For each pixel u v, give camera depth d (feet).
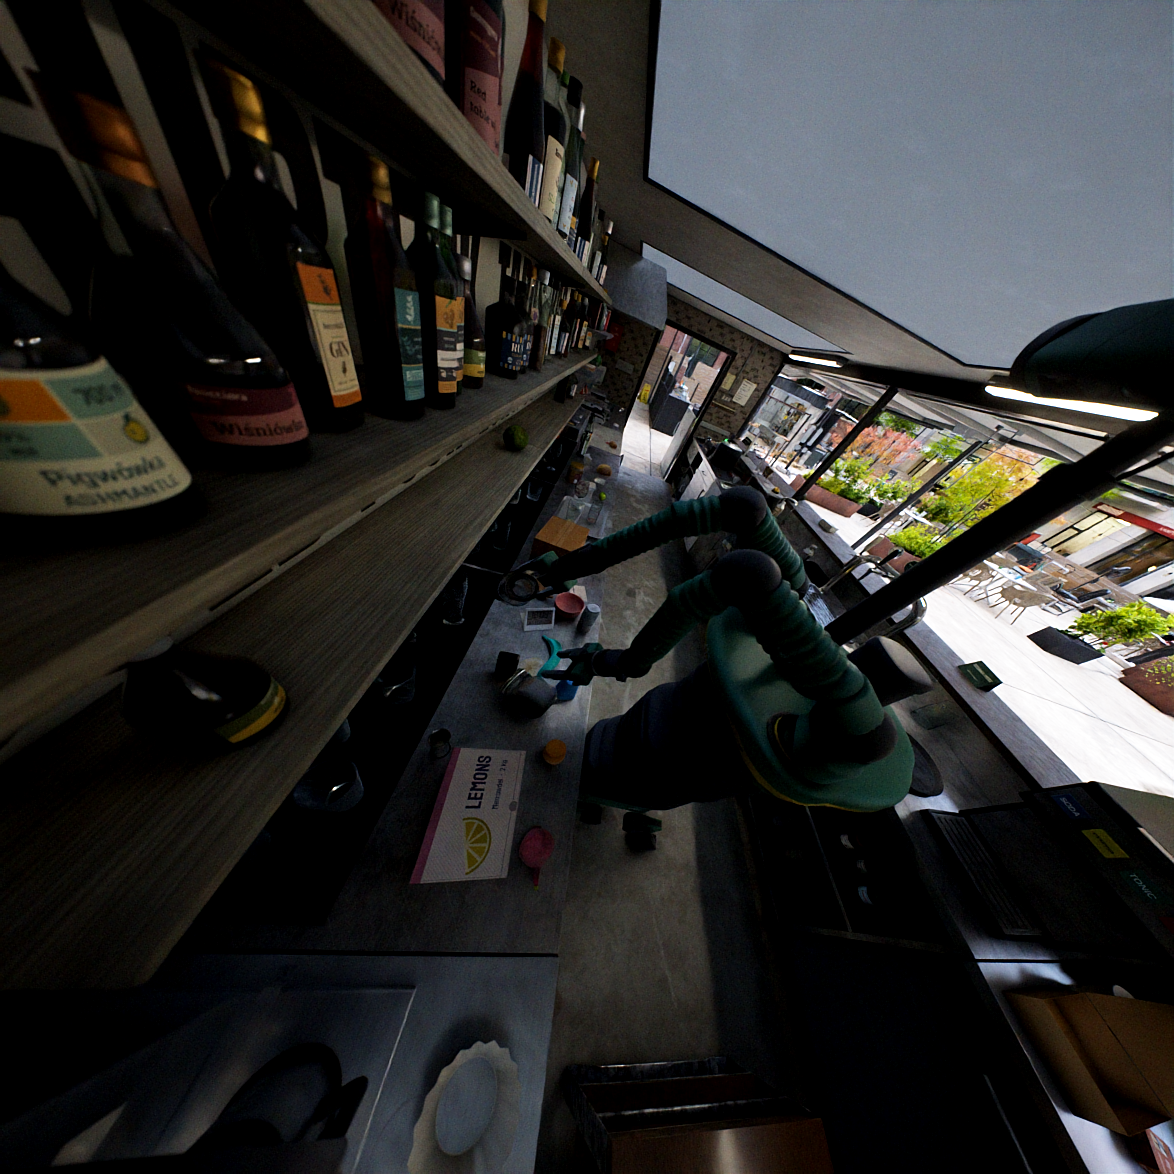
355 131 1.397
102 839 0.986
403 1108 1.465
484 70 1.362
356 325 1.781
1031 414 5.199
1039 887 3.164
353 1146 1.320
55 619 0.548
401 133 1.082
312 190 1.353
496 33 1.324
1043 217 2.190
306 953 1.697
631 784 3.466
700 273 7.632
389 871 1.978
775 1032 3.982
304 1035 1.455
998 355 4.587
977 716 4.581
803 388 38.884
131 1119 1.038
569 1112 3.117
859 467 26.157
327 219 1.449
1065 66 1.431
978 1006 2.751
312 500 0.957
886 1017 3.256
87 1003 1.259
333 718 1.412
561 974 3.733
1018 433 6.211
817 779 1.601
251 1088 1.229
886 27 1.585
